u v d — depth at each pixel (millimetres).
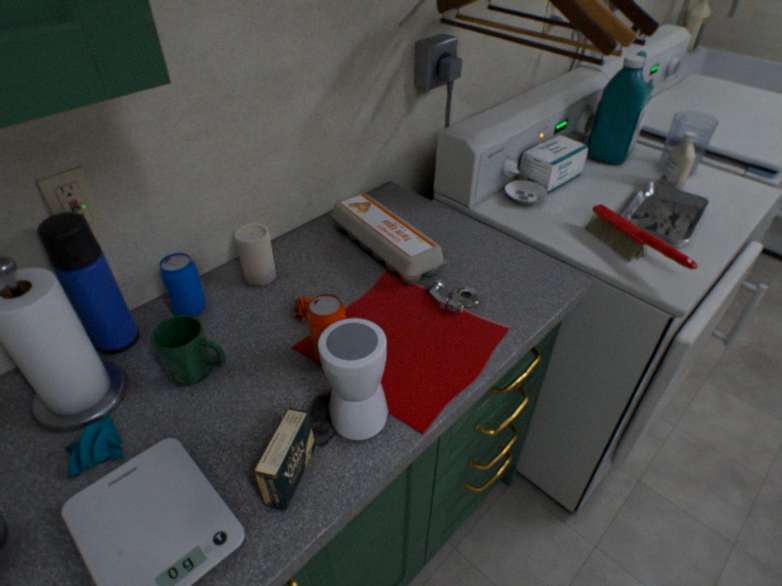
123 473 755
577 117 1543
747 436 1893
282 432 728
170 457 775
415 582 1511
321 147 1212
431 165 1562
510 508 1681
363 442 818
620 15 2000
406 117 1379
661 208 1337
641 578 1525
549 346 1271
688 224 1282
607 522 1649
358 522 901
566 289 1102
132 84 540
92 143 849
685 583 1515
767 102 1802
